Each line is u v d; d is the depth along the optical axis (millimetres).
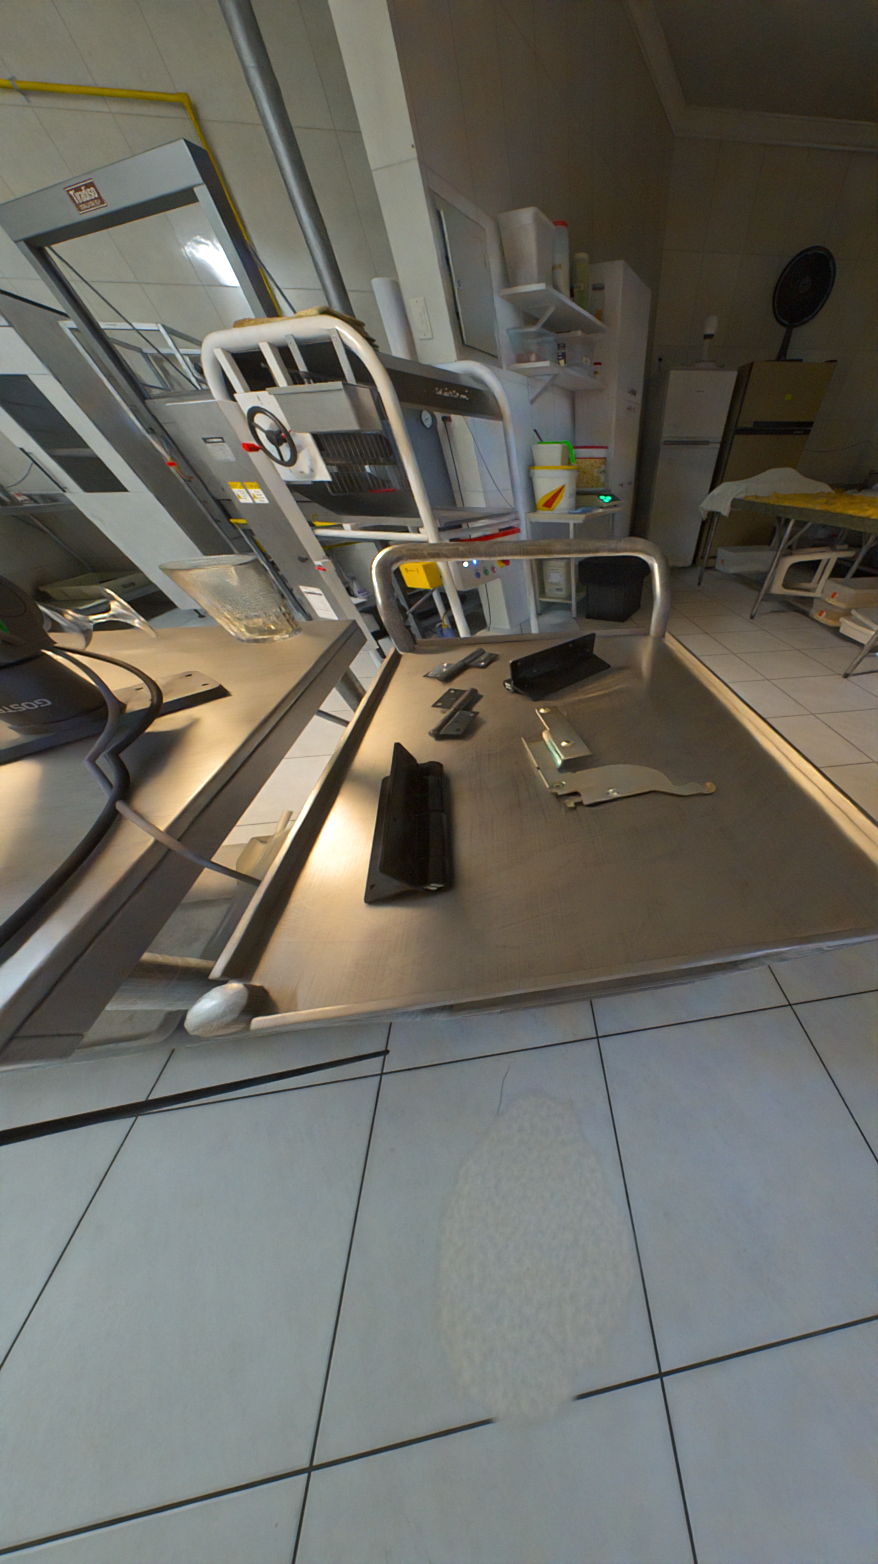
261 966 186
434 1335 507
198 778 246
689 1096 697
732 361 3263
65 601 2680
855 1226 577
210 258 1973
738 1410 465
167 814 221
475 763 313
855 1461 441
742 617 2892
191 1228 580
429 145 1234
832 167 2538
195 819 232
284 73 1625
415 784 263
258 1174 624
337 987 178
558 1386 478
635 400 2580
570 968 184
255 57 1237
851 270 2926
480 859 236
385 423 1363
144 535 2443
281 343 879
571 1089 706
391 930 200
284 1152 644
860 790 1348
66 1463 444
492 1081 716
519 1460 443
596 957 188
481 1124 669
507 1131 662
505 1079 718
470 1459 443
